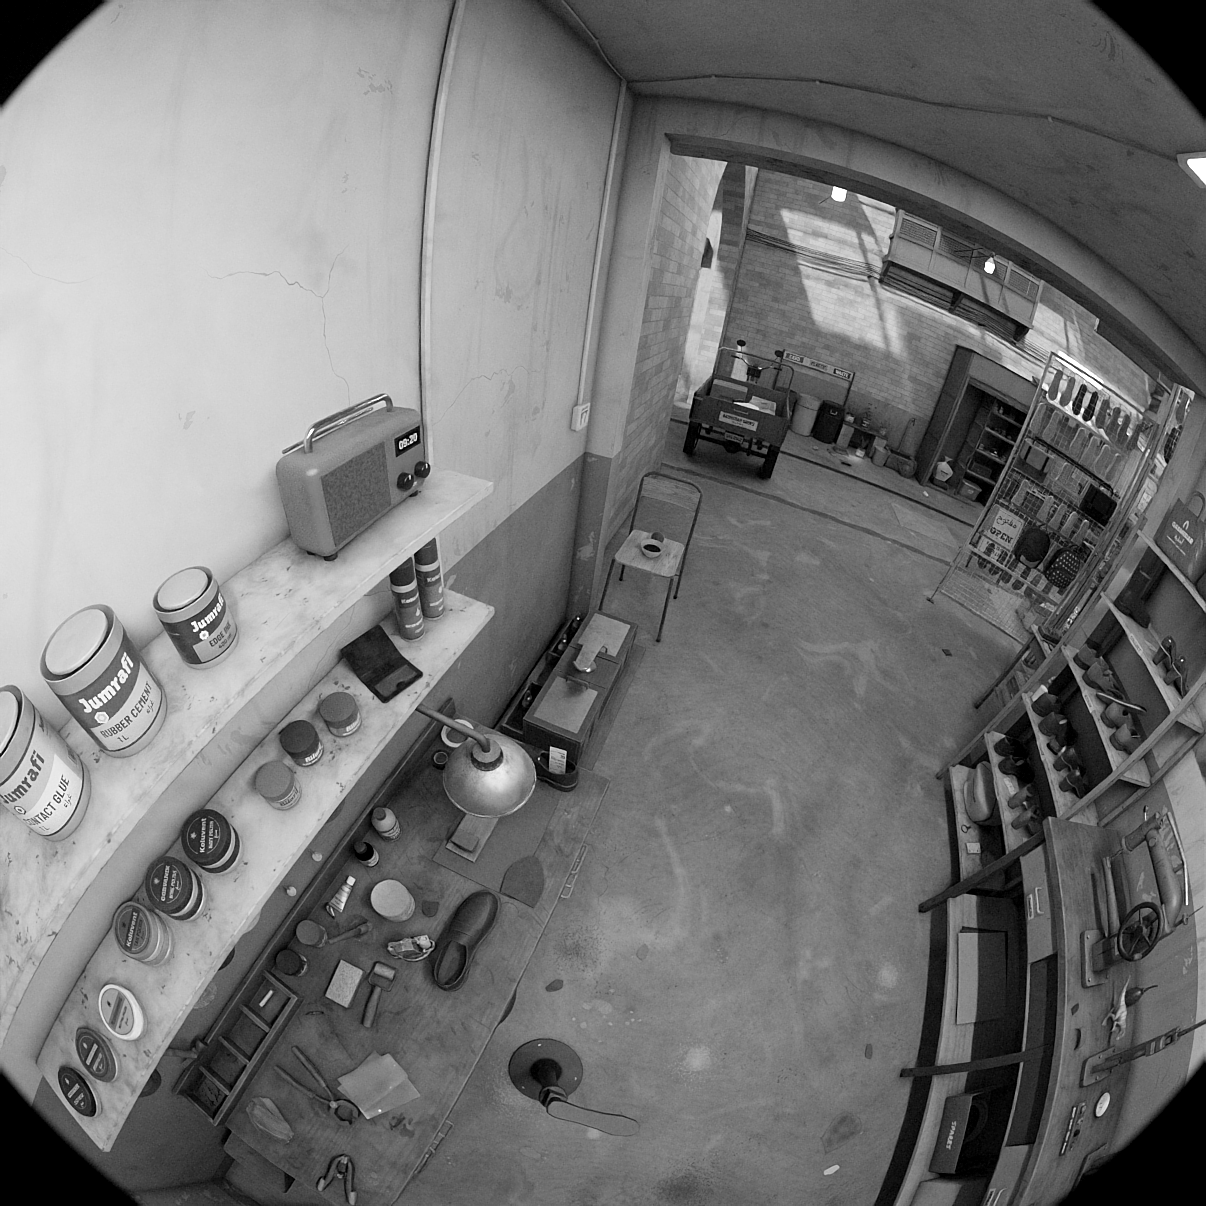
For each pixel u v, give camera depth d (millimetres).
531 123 685
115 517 334
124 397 297
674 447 5296
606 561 3272
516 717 1875
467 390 959
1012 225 770
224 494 487
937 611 3384
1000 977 960
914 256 4504
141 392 317
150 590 406
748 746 2183
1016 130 371
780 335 6349
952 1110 531
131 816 259
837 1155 617
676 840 1763
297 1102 434
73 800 216
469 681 1508
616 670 1932
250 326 423
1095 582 2270
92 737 263
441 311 766
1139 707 882
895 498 5352
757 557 3598
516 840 1127
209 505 468
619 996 1234
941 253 4277
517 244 883
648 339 2628
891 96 524
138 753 304
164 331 312
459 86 470
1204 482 698
